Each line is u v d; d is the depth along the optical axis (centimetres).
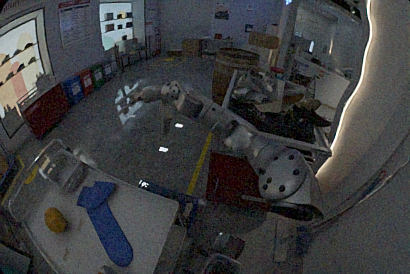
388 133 37.7
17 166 98.2
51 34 125.1
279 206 14.6
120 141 169.3
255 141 26.0
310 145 59.5
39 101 130.5
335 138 100.4
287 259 85.2
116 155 152.9
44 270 36.5
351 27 214.1
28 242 45.5
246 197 98.2
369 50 49.7
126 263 24.7
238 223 111.3
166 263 48.5
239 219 113.9
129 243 29.2
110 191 37.3
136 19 399.7
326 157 59.9
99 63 267.7
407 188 20.0
